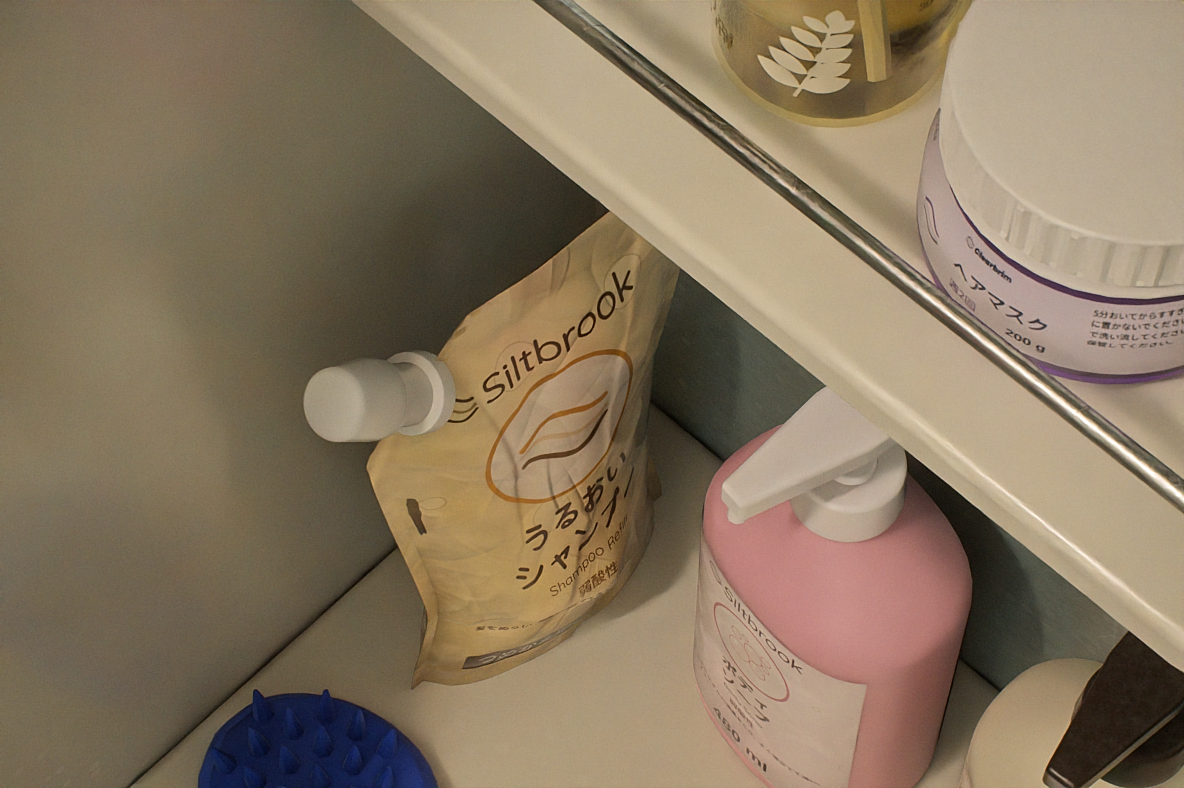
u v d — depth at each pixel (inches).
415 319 40.37
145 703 41.90
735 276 28.69
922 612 38.02
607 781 43.13
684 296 42.68
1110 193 26.12
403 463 37.78
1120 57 26.75
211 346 36.53
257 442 39.20
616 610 44.33
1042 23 26.92
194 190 33.82
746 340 42.17
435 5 30.08
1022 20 26.93
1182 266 26.26
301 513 41.68
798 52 28.31
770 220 28.93
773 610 38.35
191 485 38.57
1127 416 27.96
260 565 41.79
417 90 36.23
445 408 36.62
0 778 39.97
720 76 29.68
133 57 31.14
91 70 30.72
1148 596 27.14
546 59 29.78
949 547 38.39
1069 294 26.94
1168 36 26.85
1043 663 38.15
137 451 36.86
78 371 34.51
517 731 43.48
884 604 37.81
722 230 28.88
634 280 38.35
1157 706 34.28
